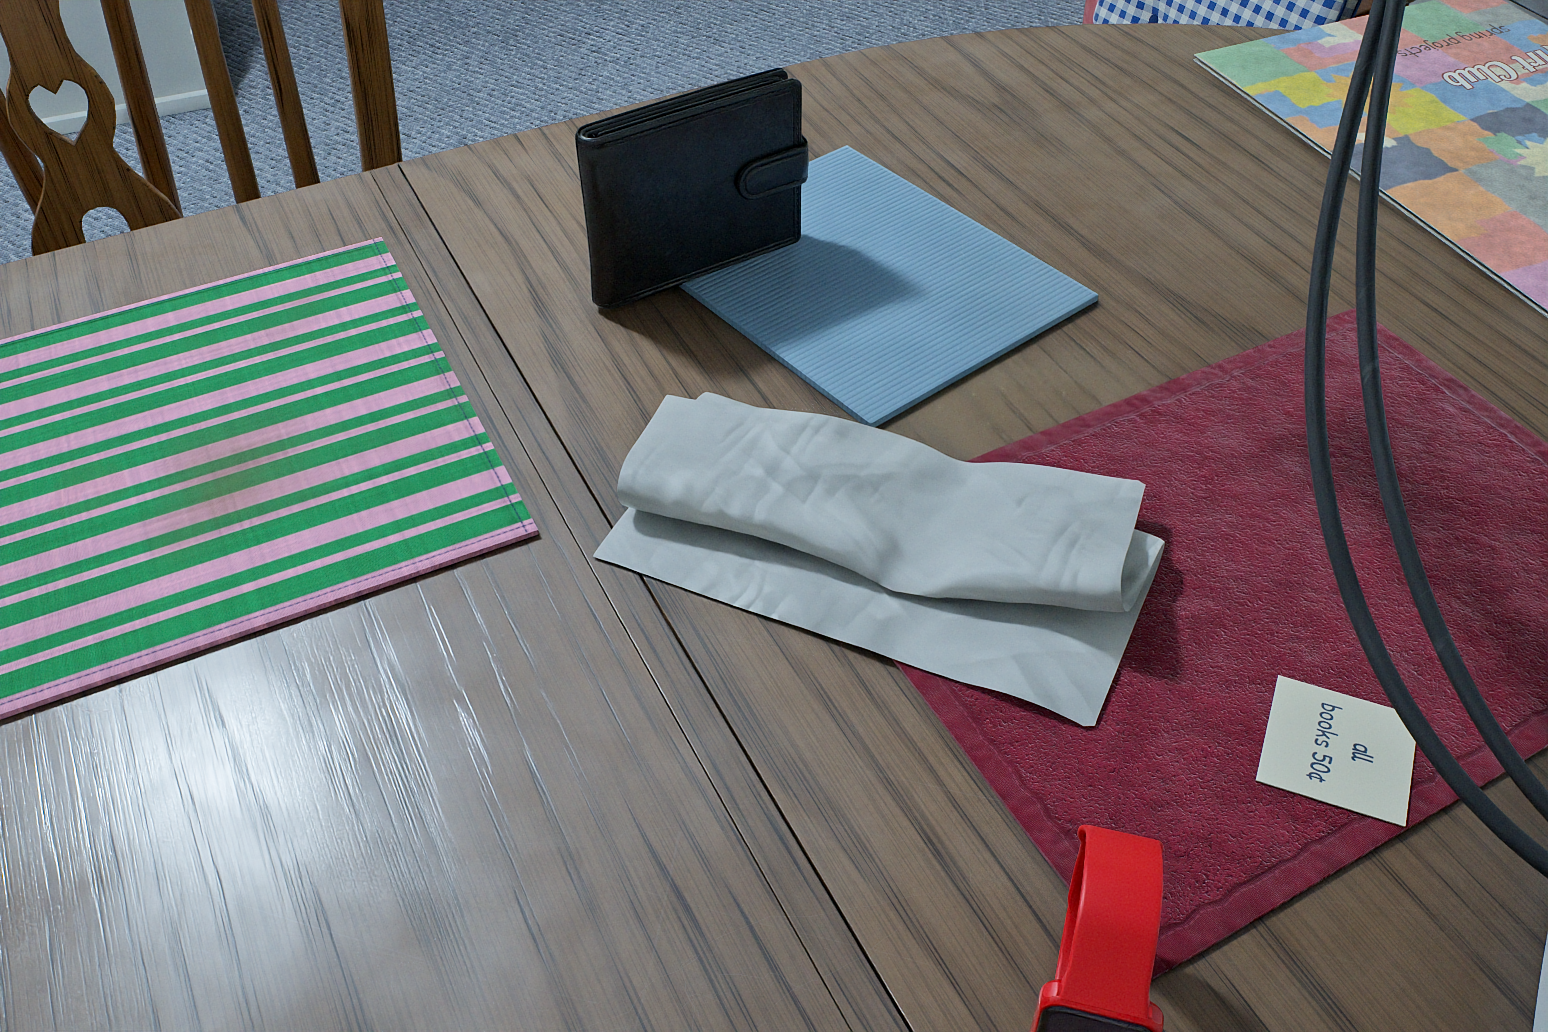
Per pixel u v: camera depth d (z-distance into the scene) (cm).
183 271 73.0
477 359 67.4
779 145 68.8
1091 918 38.2
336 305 70.1
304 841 48.4
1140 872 39.3
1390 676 28.5
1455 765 27.6
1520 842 26.9
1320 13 175.9
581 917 46.3
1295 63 87.3
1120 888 38.8
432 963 45.2
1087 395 65.1
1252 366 66.2
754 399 65.1
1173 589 56.1
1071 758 50.4
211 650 54.6
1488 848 47.7
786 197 71.1
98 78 93.8
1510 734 50.9
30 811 49.4
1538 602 55.4
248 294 70.9
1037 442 62.4
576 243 74.3
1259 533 58.2
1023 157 80.2
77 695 53.1
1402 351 66.9
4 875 47.5
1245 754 50.3
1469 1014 43.5
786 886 47.1
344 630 55.3
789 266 71.9
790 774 50.2
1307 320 30.2
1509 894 46.5
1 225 213.7
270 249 74.3
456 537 58.4
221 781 50.2
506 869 47.6
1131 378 65.9
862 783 49.9
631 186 65.6
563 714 52.3
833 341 67.4
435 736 51.6
